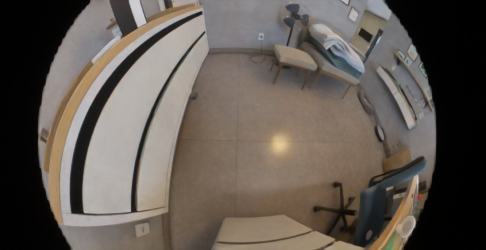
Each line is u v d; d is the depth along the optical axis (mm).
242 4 781
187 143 901
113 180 104
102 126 89
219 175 804
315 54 906
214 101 1079
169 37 210
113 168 109
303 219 649
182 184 765
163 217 572
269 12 856
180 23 274
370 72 984
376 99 1017
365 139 935
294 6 579
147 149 209
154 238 409
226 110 1035
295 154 871
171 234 584
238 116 1009
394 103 556
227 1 737
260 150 885
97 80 62
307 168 820
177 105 347
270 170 821
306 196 727
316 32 687
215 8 826
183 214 670
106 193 82
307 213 667
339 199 681
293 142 914
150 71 186
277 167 830
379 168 741
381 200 234
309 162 841
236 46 1419
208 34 1203
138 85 161
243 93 1126
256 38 1272
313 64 842
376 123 1080
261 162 847
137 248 239
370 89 1126
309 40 1047
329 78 1398
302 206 696
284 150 885
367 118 1100
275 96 1121
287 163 842
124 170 135
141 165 185
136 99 163
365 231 185
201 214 681
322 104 1116
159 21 141
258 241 302
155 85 217
